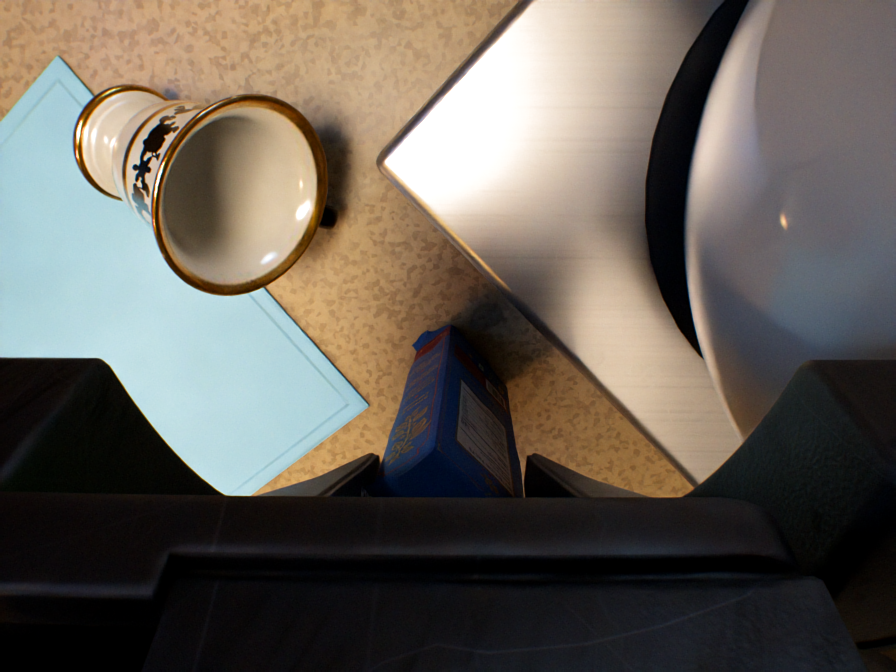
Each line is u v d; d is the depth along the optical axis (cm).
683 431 19.4
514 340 22.9
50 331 23.5
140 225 21.9
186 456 25.0
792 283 7.3
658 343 18.5
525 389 23.5
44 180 21.5
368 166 21.1
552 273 18.0
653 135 16.6
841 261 6.4
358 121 20.6
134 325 23.2
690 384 18.9
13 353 23.9
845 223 6.3
